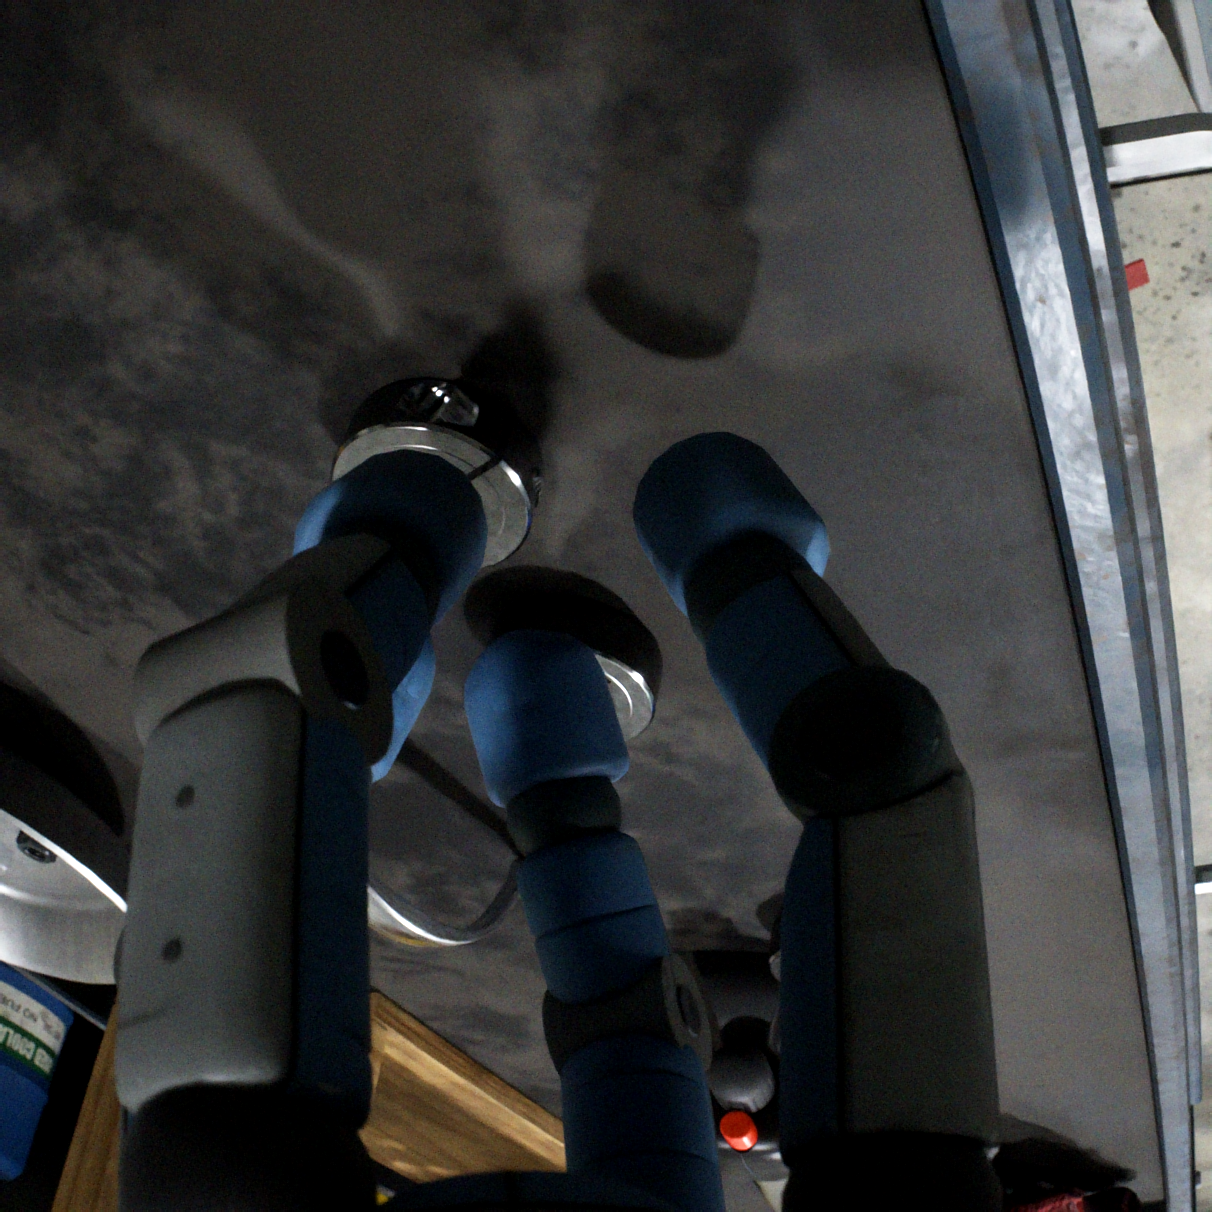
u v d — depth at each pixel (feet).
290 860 0.345
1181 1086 1.301
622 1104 0.570
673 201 0.618
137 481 0.812
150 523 0.844
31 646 0.985
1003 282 0.563
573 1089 0.593
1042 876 1.076
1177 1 2.368
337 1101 0.314
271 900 0.332
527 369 0.709
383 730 0.431
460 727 0.989
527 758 0.652
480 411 0.713
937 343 0.667
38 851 1.178
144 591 0.905
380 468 0.556
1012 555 0.781
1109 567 0.686
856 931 0.422
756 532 0.584
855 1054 0.392
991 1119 0.388
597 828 0.651
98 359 0.730
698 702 0.929
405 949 1.346
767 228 0.625
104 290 0.688
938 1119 0.375
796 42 0.547
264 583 0.452
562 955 0.624
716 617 0.566
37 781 1.037
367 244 0.652
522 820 0.648
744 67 0.559
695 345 0.685
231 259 0.666
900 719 0.475
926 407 0.701
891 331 0.664
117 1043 0.310
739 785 1.008
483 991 1.411
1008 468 0.728
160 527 0.846
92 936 1.270
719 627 0.550
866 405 0.704
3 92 0.584
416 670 0.644
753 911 1.173
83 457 0.799
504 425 0.720
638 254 0.644
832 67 0.554
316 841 0.359
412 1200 0.287
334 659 0.411
